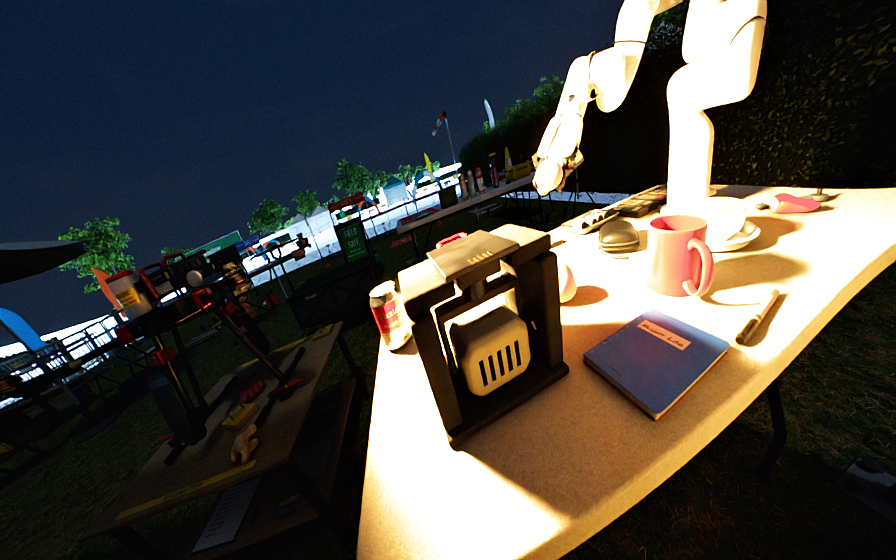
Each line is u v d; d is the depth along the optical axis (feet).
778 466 1.909
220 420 2.856
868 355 2.216
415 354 1.447
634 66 1.782
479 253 0.817
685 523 1.930
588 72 1.736
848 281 0.786
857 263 0.831
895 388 1.934
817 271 0.888
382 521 0.723
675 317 1.019
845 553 1.378
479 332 0.910
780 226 1.261
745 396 0.682
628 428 0.720
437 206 8.587
